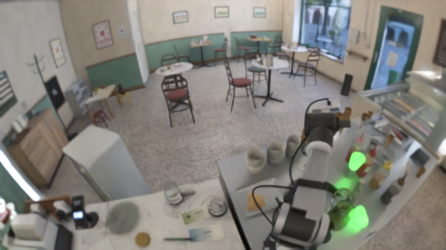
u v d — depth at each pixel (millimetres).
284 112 3055
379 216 615
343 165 895
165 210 715
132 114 3166
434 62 1708
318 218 261
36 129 1509
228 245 597
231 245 597
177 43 5033
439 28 1399
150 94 3872
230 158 980
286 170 897
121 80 3894
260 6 5150
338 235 587
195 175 1997
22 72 1432
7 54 1018
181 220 680
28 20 1327
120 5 2904
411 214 1291
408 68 2268
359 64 3390
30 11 1306
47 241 356
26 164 1279
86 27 2818
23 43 1345
